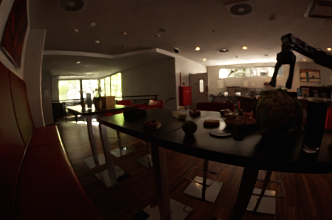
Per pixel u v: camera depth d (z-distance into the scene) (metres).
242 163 0.281
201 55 5.236
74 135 3.299
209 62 6.583
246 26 2.401
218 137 0.428
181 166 1.972
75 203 0.384
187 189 1.394
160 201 0.963
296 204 0.712
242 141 0.371
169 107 5.439
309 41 2.161
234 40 3.358
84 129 4.023
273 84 0.512
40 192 0.347
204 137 0.439
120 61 5.016
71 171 0.634
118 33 2.733
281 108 0.319
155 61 5.575
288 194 0.909
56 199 0.358
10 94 0.580
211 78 7.637
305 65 4.249
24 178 0.366
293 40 0.407
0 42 0.312
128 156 2.307
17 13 0.415
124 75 7.261
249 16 1.959
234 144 0.357
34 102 1.569
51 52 2.601
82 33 2.295
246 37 3.024
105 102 1.514
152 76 5.857
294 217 0.572
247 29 2.541
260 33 2.615
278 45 3.135
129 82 6.999
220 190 1.322
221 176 1.608
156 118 0.800
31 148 0.775
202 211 1.028
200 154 0.353
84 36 2.470
